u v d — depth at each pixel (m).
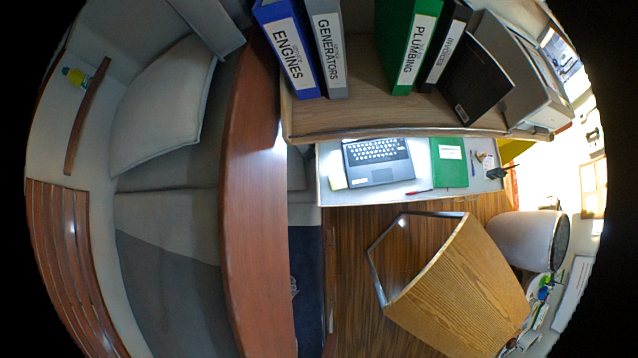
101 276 0.273
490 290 0.410
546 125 0.212
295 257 1.119
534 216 0.601
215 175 0.327
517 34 0.160
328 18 0.204
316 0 0.169
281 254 0.415
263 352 0.238
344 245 1.508
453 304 0.449
